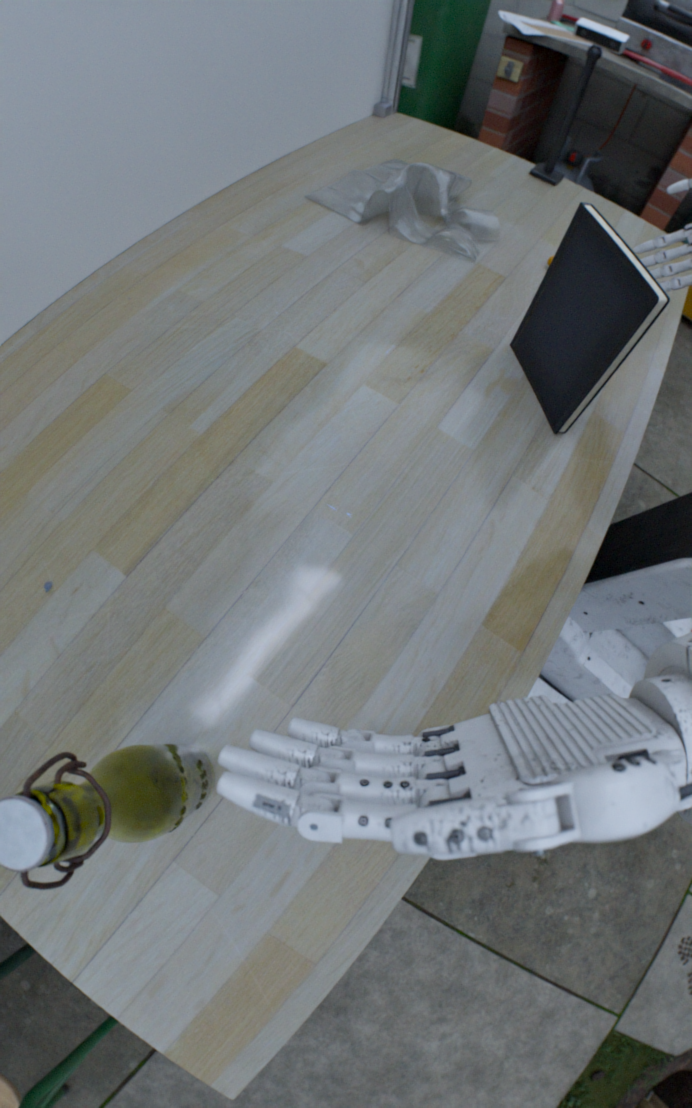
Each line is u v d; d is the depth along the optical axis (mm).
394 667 414
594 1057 758
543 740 161
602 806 95
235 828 363
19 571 439
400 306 578
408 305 579
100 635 419
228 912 338
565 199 726
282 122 670
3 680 400
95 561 444
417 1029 812
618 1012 798
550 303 457
